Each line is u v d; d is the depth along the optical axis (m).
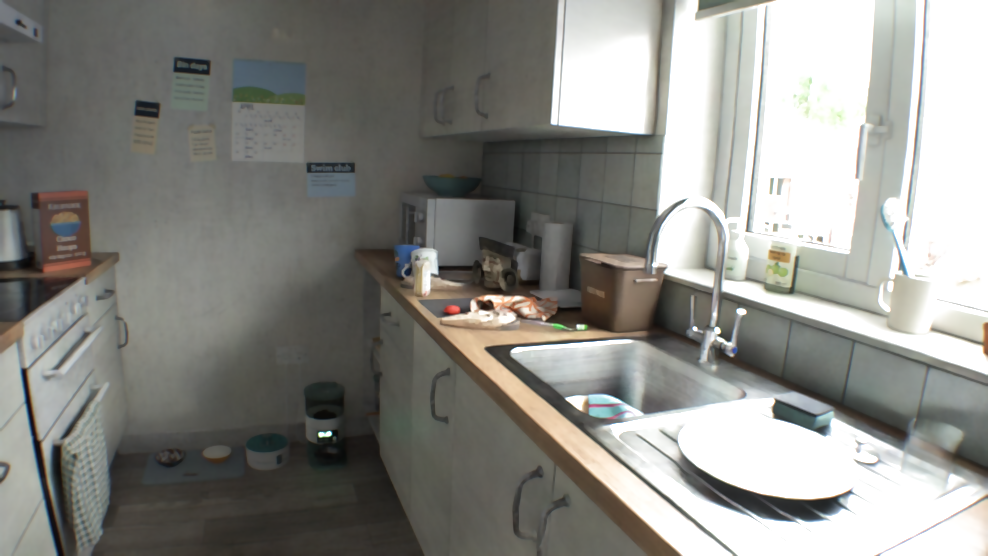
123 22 2.064
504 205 2.269
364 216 2.598
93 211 2.165
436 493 1.550
